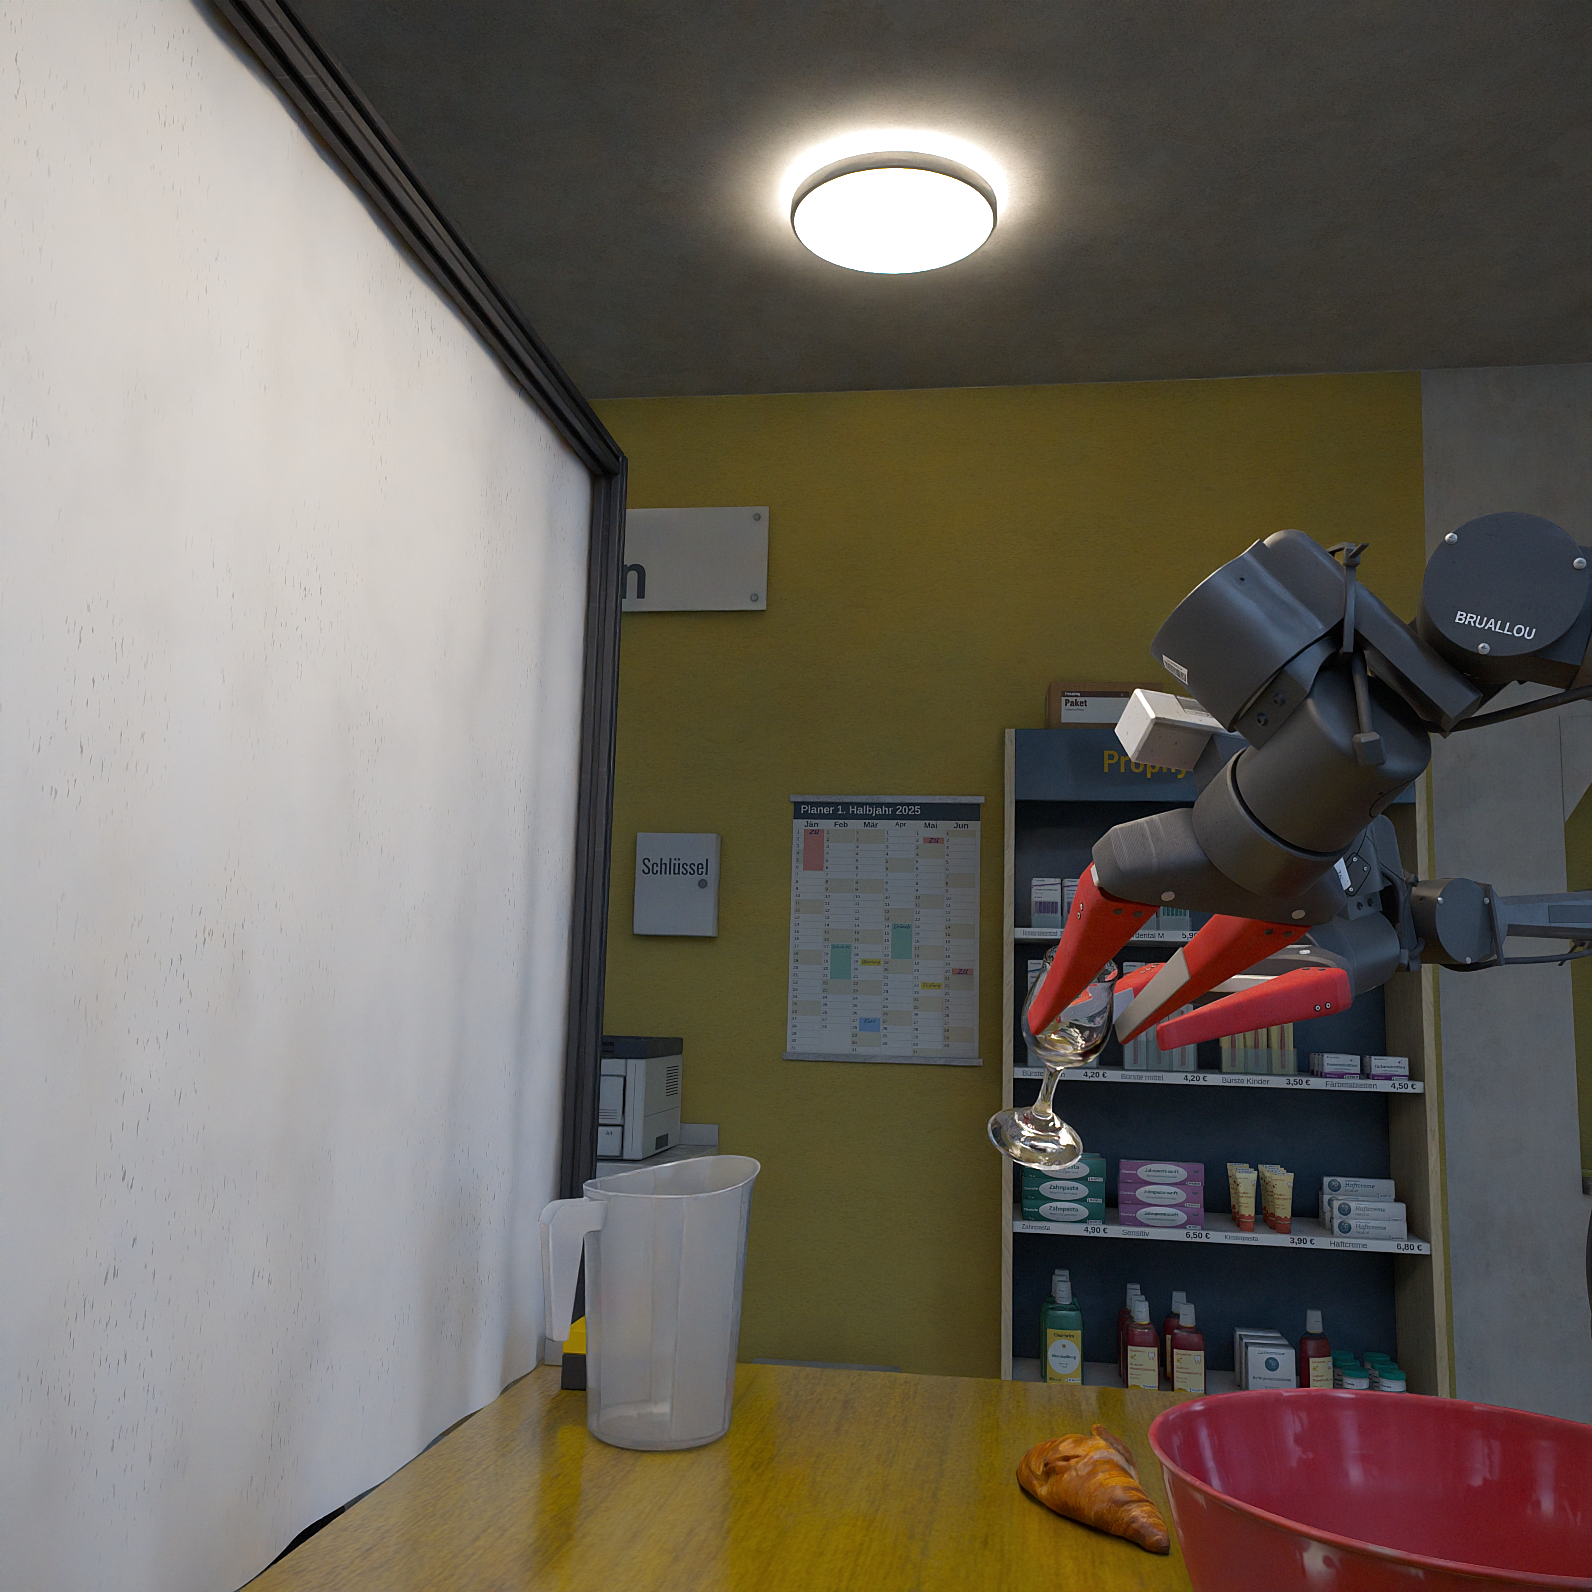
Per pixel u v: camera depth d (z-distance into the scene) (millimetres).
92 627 778
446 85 2582
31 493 735
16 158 728
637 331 3494
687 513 3780
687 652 3759
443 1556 986
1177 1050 3223
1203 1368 3081
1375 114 2599
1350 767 567
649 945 3666
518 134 2718
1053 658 3627
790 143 2720
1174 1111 3426
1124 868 633
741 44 2448
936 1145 3503
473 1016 1318
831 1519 1071
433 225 1131
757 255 3126
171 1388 855
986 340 3492
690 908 3603
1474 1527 834
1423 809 3140
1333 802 580
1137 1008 755
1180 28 2385
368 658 1107
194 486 879
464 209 2980
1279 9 2337
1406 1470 855
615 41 2450
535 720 1465
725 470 3814
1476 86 2520
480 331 1303
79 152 772
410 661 1176
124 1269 819
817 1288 3495
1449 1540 836
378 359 1121
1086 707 3336
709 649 3752
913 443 3754
